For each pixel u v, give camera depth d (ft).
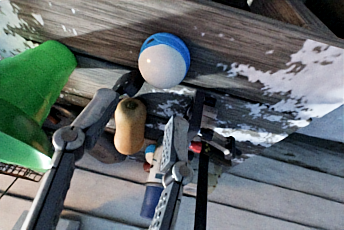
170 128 0.325
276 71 0.538
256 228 1.509
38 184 1.405
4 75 0.433
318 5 1.245
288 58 0.496
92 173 1.521
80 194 1.418
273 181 1.849
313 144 1.823
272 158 2.043
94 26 0.538
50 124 1.291
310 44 0.451
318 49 0.459
